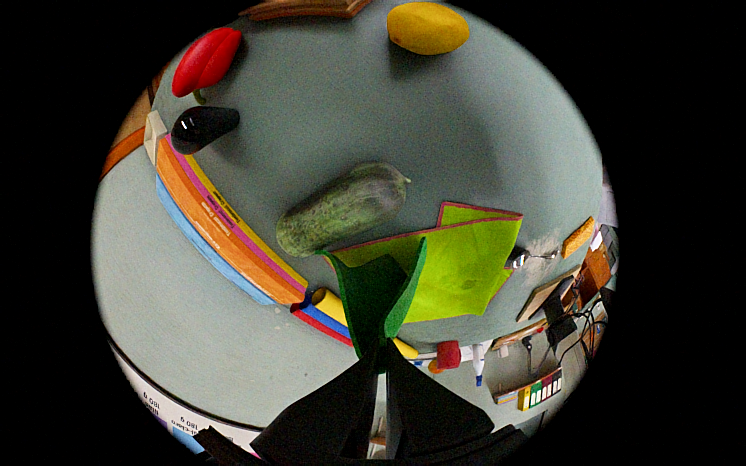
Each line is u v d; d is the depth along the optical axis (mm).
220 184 174
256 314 365
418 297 254
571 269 124
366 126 112
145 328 89
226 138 125
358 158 133
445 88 71
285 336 409
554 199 86
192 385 125
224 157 144
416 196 148
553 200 88
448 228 160
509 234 134
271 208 191
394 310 110
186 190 138
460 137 98
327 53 63
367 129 114
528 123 55
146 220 148
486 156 100
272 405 258
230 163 150
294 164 146
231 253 213
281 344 387
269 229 218
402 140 114
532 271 168
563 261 128
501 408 570
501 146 87
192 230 202
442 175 127
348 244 209
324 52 62
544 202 97
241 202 192
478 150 100
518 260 160
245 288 302
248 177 163
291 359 388
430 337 412
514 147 81
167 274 189
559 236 109
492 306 255
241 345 292
